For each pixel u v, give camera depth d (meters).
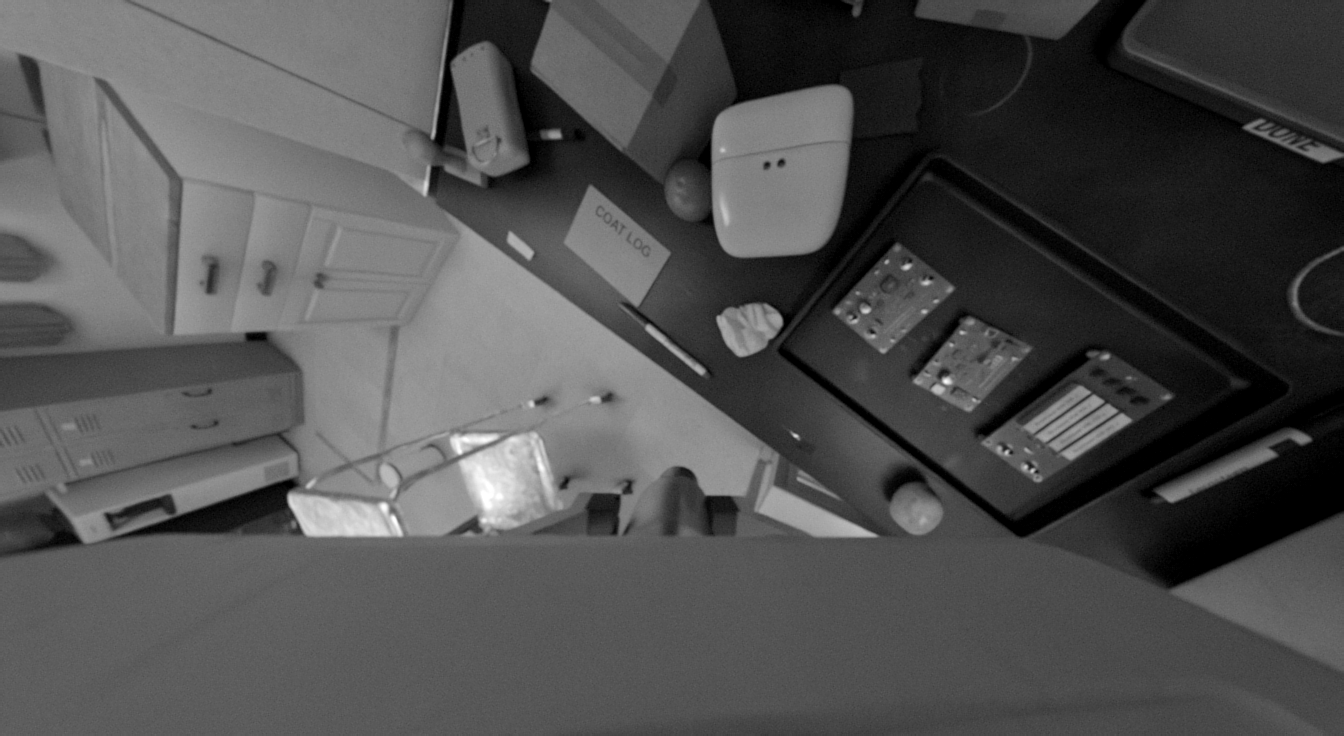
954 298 0.274
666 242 0.346
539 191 0.379
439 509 2.356
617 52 0.216
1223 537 0.262
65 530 2.201
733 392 0.369
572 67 0.228
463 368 1.836
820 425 0.346
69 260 1.676
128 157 0.899
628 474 1.645
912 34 0.240
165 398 1.943
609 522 0.096
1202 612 0.053
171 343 2.123
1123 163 0.223
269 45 0.279
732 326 0.323
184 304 1.128
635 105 0.222
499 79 0.326
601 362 1.504
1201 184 0.215
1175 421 0.249
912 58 0.239
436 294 1.741
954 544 0.071
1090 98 0.220
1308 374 0.222
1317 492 0.237
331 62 0.311
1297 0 0.183
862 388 0.319
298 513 0.912
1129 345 0.246
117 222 1.039
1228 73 0.197
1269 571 0.229
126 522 2.250
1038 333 0.262
